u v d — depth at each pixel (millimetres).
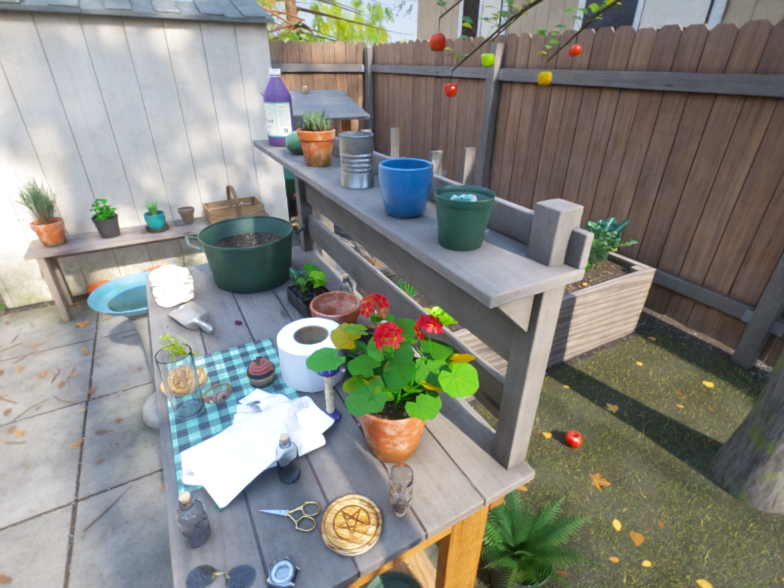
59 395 2166
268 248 1304
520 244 654
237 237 1506
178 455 803
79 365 2377
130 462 1812
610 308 2451
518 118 3542
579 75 2932
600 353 2520
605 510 1638
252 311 1267
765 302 2248
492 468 787
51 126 2607
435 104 4485
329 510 703
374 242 1123
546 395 2198
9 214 2687
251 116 3125
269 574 613
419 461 799
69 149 2695
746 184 2278
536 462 1825
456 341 886
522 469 786
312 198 1500
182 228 2947
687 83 2377
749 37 2132
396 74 5009
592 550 1504
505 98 3618
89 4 2461
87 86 2609
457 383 685
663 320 2860
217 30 2808
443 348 773
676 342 2629
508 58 3493
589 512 1630
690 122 2443
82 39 2510
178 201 3128
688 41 2362
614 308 2474
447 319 2022
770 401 1555
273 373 973
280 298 1336
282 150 1307
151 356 1888
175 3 2718
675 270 2704
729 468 1712
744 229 2332
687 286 2623
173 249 3253
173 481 757
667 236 2708
